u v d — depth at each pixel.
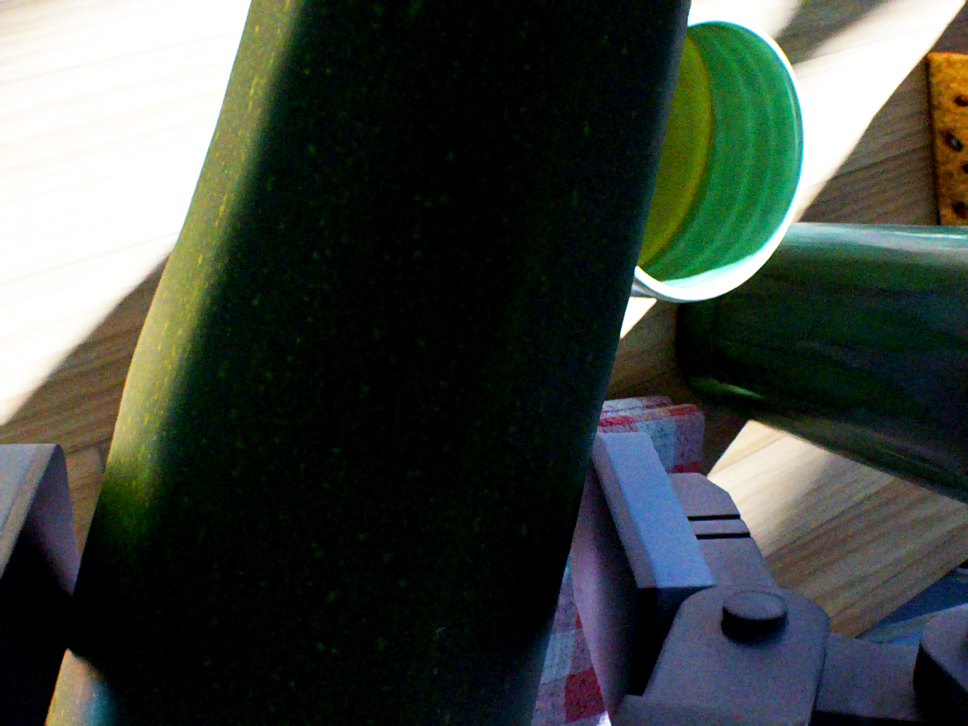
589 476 0.156
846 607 0.526
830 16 0.450
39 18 0.287
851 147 0.470
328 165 0.123
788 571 0.497
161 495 0.136
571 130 0.123
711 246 0.351
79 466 0.315
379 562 0.134
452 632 0.139
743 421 0.462
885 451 0.385
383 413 0.128
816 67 0.450
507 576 0.141
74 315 0.307
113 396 0.317
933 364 0.362
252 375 0.129
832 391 0.389
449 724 0.144
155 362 0.138
